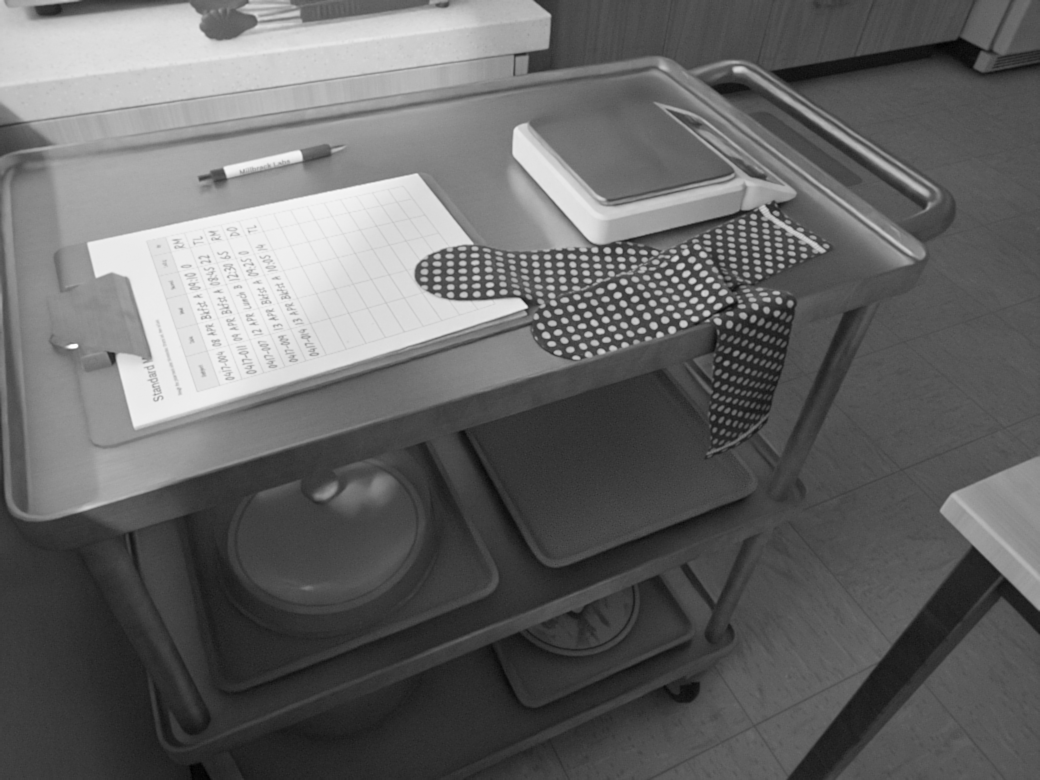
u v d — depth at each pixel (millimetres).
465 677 1092
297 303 599
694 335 594
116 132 780
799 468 874
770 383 687
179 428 515
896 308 2051
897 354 1925
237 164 725
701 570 1468
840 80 3020
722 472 935
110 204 687
